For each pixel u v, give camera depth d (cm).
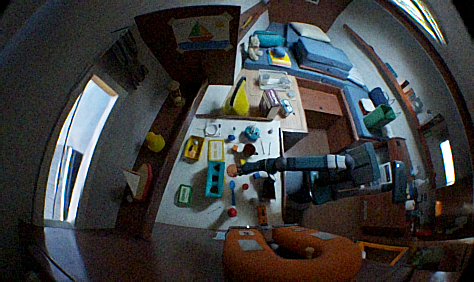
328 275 13.0
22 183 10.8
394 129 123.8
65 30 14.7
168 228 69.0
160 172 55.8
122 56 33.3
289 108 123.4
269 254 23.9
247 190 90.1
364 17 103.4
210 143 98.0
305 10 151.1
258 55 142.1
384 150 140.0
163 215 81.9
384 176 120.9
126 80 43.9
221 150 96.7
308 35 144.8
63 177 78.2
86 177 33.8
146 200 51.6
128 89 46.0
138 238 42.9
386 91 124.1
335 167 58.6
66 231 22.0
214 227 81.6
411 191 84.2
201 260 35.1
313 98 158.5
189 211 84.0
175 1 46.9
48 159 20.1
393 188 40.7
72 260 12.7
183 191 84.9
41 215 15.4
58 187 74.3
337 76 140.4
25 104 10.8
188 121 62.5
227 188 90.0
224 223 82.7
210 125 102.3
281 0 144.4
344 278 12.0
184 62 58.1
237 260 22.5
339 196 89.8
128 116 49.2
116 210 47.5
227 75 66.3
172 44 48.4
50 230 16.3
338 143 163.1
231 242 32.8
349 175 80.8
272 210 86.4
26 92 10.2
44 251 7.7
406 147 106.1
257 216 84.9
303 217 152.3
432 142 65.0
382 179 123.6
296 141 143.1
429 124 62.4
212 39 47.3
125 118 48.0
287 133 123.7
